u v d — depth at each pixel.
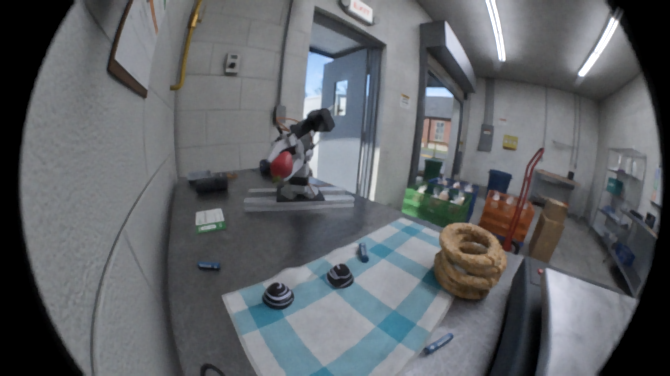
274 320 0.195
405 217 0.534
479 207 3.089
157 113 0.349
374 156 2.068
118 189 0.125
